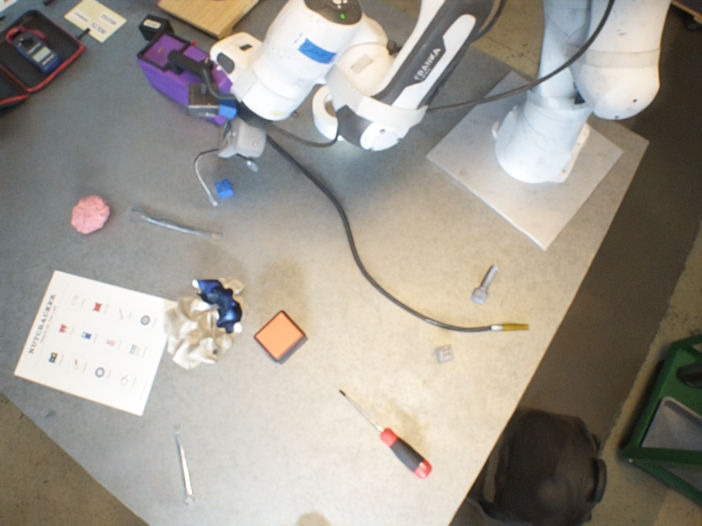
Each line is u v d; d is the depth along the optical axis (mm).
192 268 946
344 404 862
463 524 1195
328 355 889
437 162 996
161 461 835
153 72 988
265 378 878
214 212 982
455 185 992
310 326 907
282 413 859
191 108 627
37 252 963
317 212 978
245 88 611
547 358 1736
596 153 999
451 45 503
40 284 941
